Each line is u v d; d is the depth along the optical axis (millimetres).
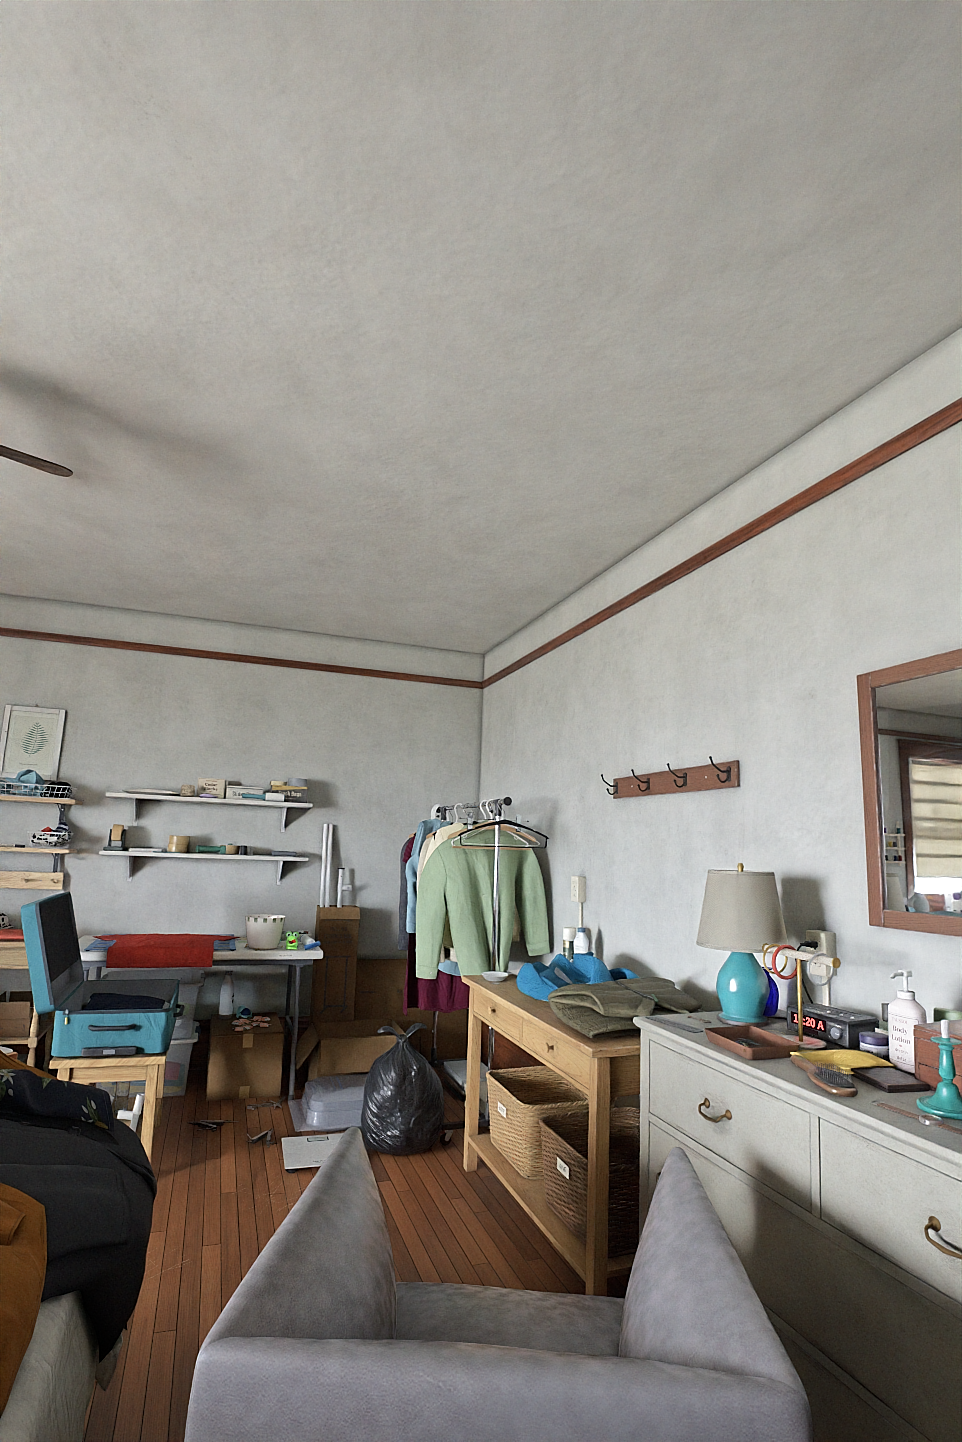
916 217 1405
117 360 1944
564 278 1619
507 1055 3868
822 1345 1240
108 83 1192
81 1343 1093
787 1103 1388
